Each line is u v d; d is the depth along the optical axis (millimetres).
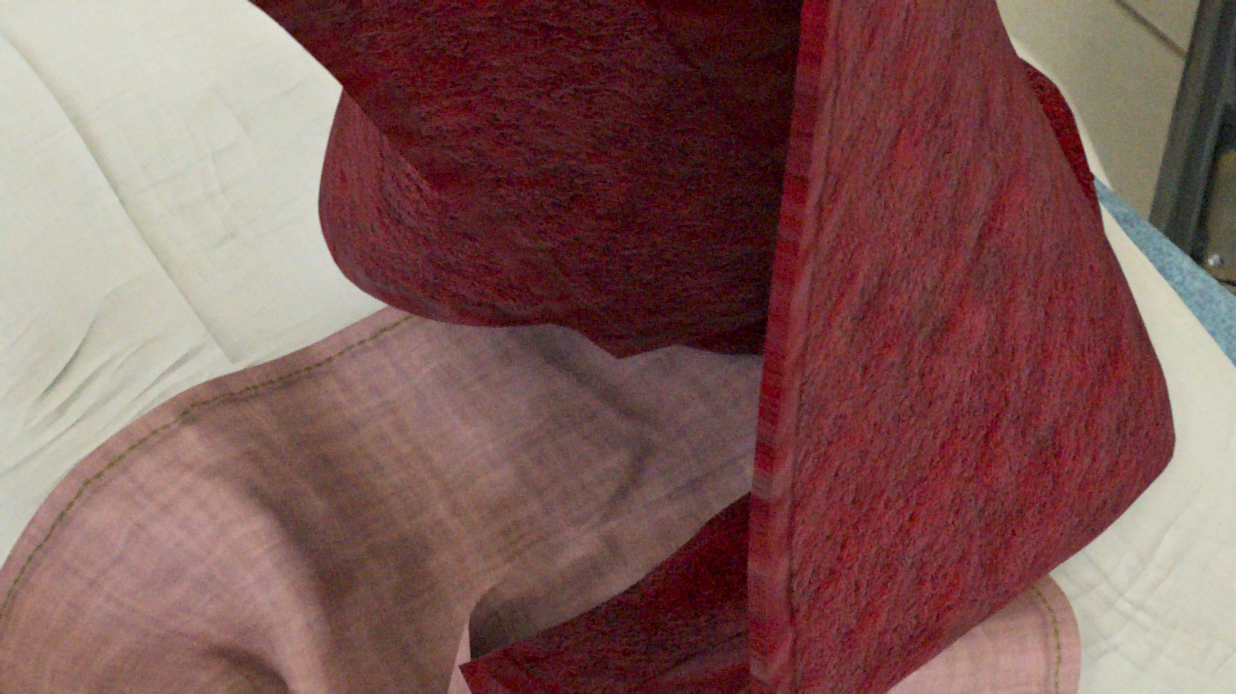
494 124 623
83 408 786
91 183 806
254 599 739
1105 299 715
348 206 720
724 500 763
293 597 736
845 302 599
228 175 808
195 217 804
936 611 683
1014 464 687
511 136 627
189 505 742
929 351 643
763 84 612
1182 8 1833
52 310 794
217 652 759
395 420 783
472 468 779
